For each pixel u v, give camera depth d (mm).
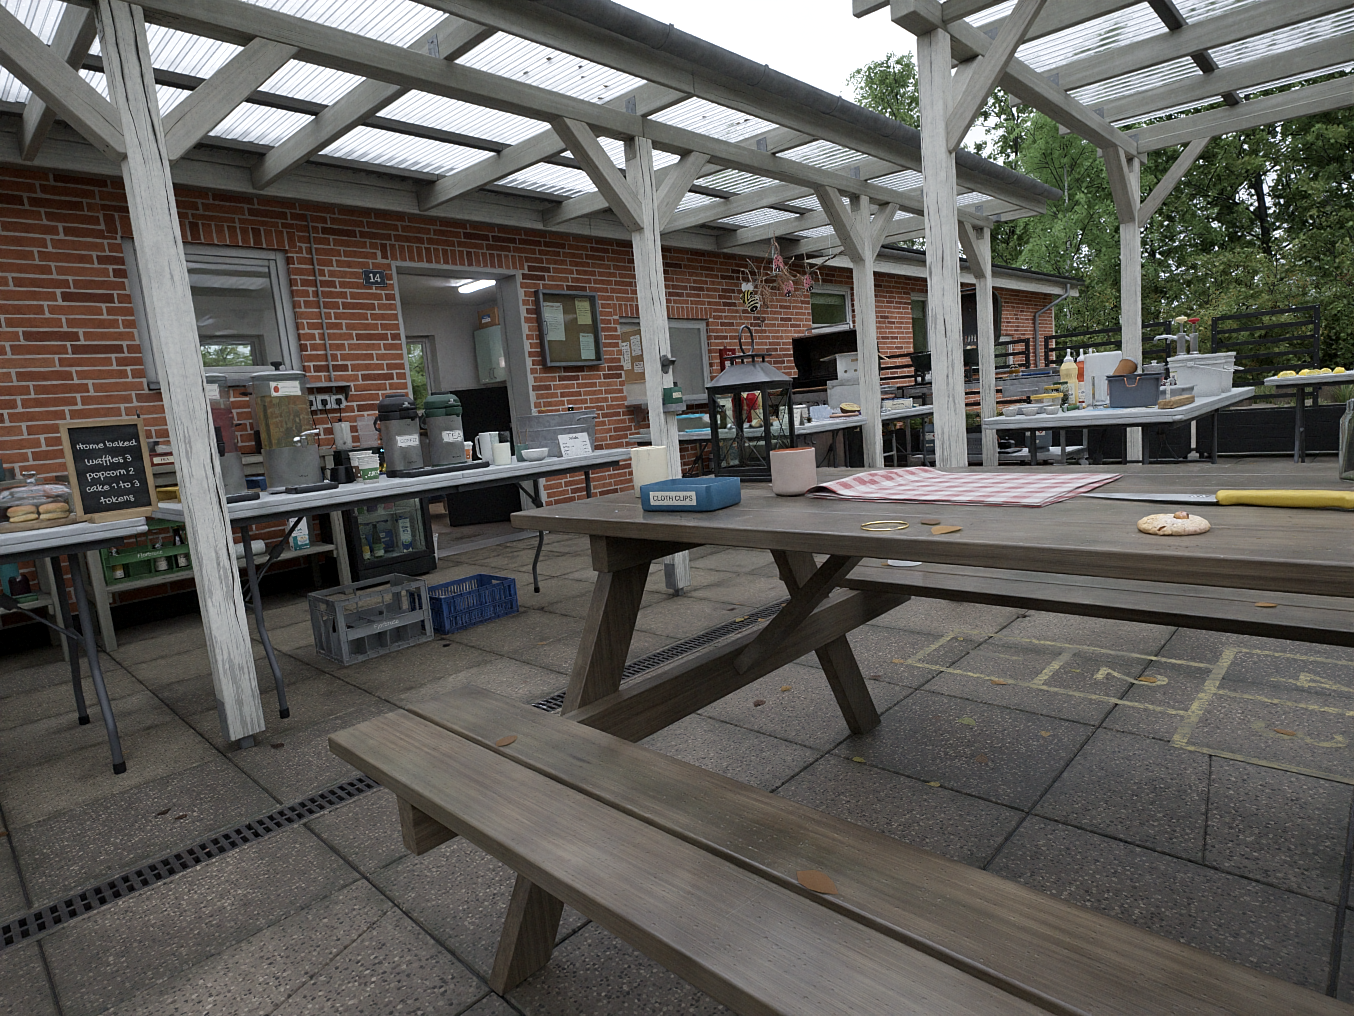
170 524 3888
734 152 3848
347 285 4908
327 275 4817
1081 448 6409
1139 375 3099
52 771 2274
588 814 903
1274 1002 555
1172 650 2414
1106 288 18014
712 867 778
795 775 1848
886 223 4976
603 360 6384
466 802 959
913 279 10460
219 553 2220
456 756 1095
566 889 779
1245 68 3947
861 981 610
